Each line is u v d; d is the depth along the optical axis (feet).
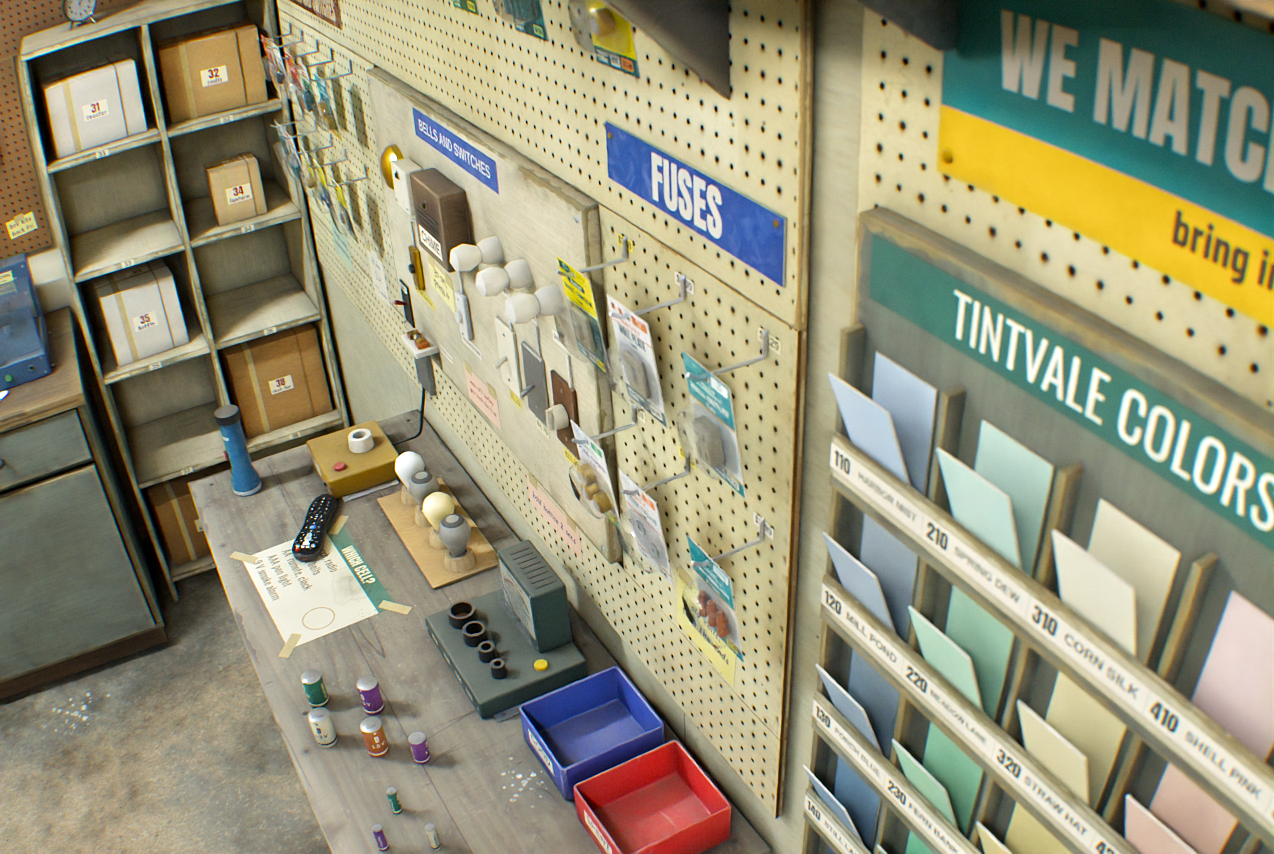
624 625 5.589
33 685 9.784
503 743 5.525
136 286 9.377
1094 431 2.305
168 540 10.682
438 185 5.555
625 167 3.998
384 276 7.783
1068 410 2.358
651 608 5.181
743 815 5.141
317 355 10.677
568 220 4.470
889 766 3.370
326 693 5.743
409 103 5.877
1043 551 2.480
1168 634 2.268
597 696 5.666
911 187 2.718
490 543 6.896
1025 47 2.222
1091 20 2.036
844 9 2.759
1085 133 2.163
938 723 3.044
